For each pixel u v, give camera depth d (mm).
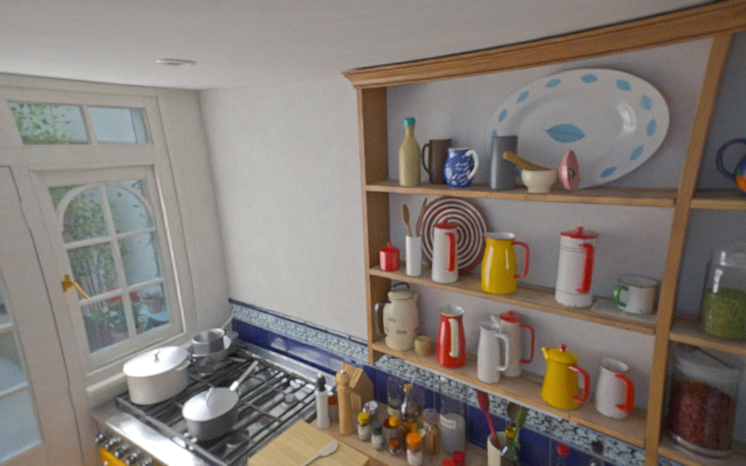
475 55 1224
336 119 1848
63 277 2005
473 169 1428
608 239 1352
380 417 1991
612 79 1235
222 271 2600
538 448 1656
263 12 730
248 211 2355
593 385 1489
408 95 1623
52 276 1976
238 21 792
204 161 2422
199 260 2475
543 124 1368
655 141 1202
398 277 1652
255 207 2312
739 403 1288
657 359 1218
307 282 2214
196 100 2352
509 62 1224
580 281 1292
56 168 1937
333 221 2003
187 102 2317
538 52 1163
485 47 1206
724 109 1154
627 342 1396
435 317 1791
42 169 1904
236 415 1924
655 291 1271
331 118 1863
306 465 1665
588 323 1445
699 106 1050
